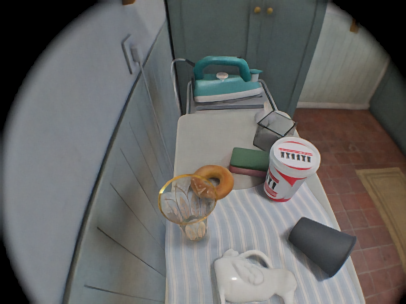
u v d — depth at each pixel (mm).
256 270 304
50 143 220
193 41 1119
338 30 1460
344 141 1845
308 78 1875
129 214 451
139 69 569
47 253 204
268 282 299
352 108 2177
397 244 1219
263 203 437
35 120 193
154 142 707
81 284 245
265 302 322
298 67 1282
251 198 444
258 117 574
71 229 254
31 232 183
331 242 306
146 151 607
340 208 1411
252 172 470
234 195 449
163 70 905
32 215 187
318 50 1633
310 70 1802
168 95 1024
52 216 219
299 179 354
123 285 386
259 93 712
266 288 294
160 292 659
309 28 1061
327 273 315
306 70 1293
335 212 1393
